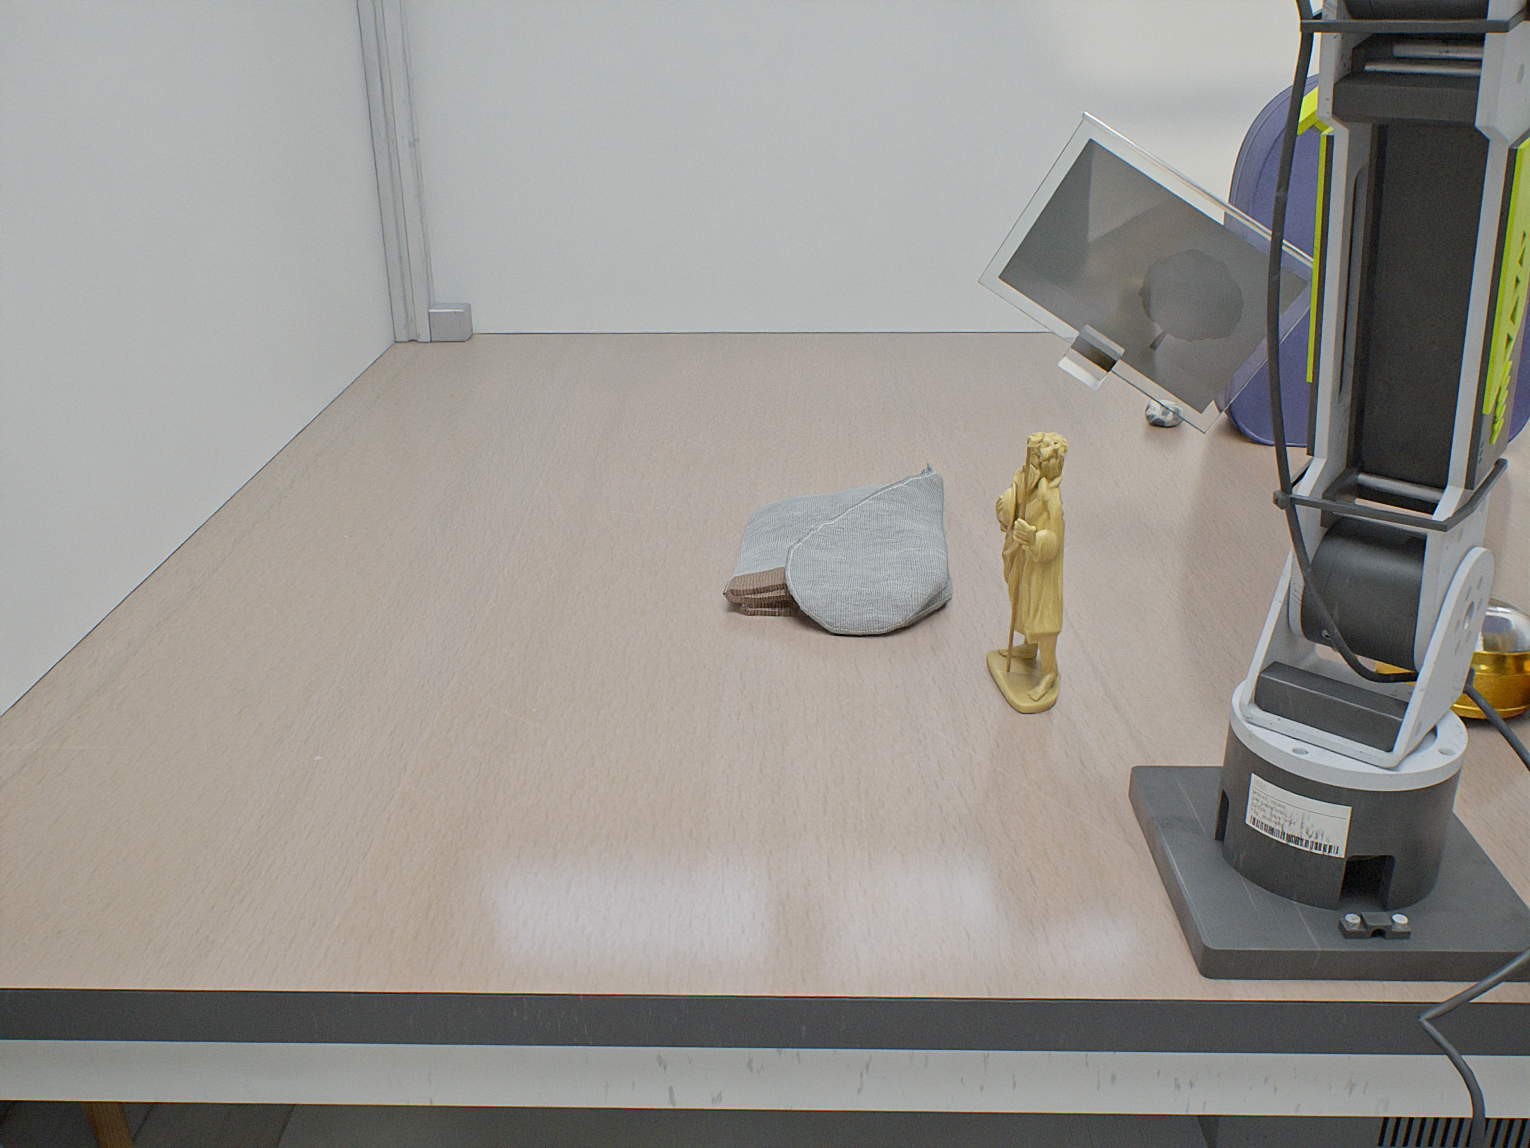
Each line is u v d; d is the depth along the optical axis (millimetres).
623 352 1512
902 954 590
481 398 1356
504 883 638
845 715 778
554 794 706
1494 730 756
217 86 1078
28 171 811
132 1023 581
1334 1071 588
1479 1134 509
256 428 1158
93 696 806
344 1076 603
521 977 579
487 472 1157
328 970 584
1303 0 468
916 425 1264
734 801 699
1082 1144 1172
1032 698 779
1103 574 953
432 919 614
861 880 638
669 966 584
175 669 836
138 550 949
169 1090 608
